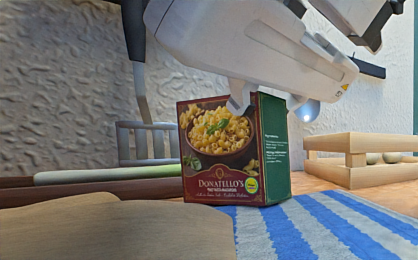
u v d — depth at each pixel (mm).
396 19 794
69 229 101
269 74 183
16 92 307
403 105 849
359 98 706
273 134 225
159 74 400
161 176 344
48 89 324
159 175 341
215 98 222
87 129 350
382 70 729
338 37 641
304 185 361
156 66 397
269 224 173
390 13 215
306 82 229
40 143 323
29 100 314
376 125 762
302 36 181
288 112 256
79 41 340
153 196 259
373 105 747
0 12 296
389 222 177
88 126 351
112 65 363
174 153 396
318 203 234
